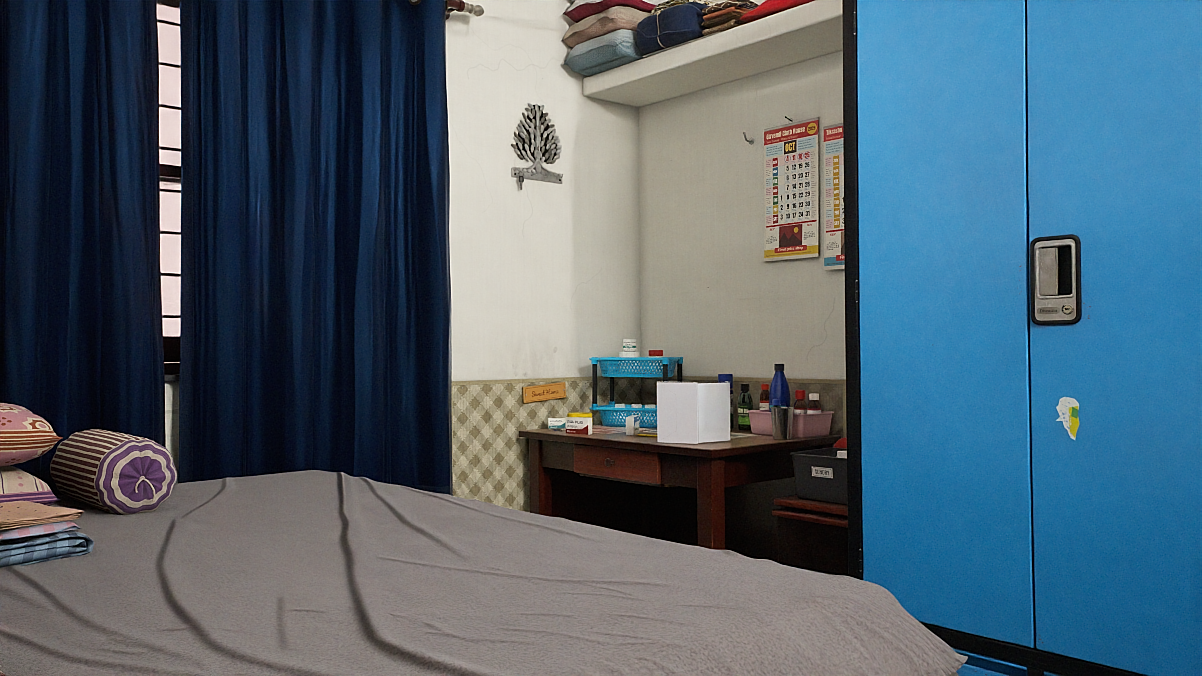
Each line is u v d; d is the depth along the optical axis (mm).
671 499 3702
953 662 1322
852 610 1300
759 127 3459
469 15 3399
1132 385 1906
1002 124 2101
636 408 3508
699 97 3679
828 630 1247
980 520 2137
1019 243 2072
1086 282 1970
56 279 2495
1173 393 1852
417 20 3141
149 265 2577
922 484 2241
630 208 3891
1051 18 2025
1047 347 2028
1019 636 2073
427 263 3136
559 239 3649
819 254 3254
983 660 2153
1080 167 1980
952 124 2188
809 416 3090
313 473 2668
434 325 3132
